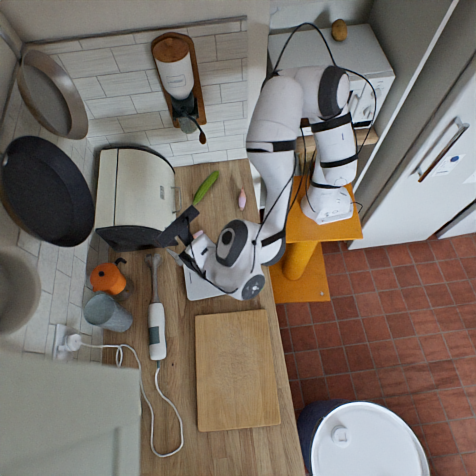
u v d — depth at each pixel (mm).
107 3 748
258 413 888
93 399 311
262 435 882
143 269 1114
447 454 1593
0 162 537
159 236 681
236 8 793
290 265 1806
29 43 799
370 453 1032
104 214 1002
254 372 934
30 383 225
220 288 680
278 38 1239
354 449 1039
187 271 1084
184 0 762
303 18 1270
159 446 881
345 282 2001
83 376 298
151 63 888
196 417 908
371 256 2070
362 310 1921
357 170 1591
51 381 249
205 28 820
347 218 1263
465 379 1736
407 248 2083
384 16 1180
